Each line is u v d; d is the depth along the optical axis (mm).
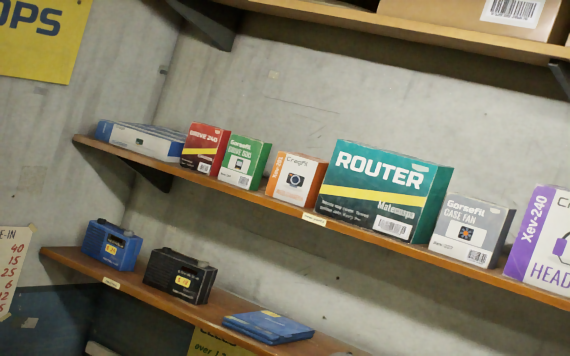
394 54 2218
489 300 2037
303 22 2380
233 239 2465
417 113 2171
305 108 2358
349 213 1969
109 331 2711
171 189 2607
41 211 2482
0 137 2310
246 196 2096
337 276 2269
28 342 2604
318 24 2352
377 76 2241
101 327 2732
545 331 1959
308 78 2359
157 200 2635
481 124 2075
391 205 1914
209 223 2517
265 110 2432
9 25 2209
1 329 2518
